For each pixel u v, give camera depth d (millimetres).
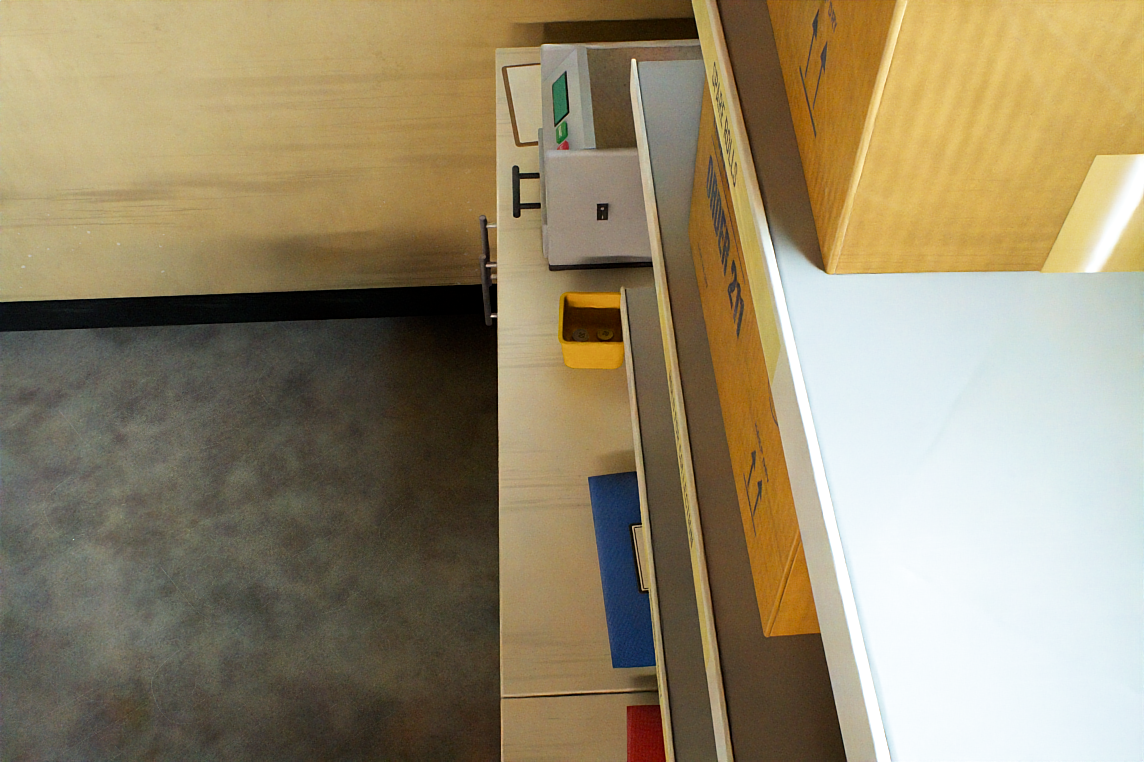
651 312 1196
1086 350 409
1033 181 396
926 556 355
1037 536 359
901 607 343
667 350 786
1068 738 317
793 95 489
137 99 2256
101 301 2720
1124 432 385
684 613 972
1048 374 401
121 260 2615
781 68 515
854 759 335
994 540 358
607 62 1648
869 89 368
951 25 345
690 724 909
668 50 1651
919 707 323
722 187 692
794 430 399
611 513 1382
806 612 614
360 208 2522
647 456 1077
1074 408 392
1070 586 348
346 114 2312
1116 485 371
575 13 2149
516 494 1426
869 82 368
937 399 394
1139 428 386
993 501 368
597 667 1277
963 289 428
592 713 1242
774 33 531
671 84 963
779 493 575
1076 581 349
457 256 2660
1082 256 427
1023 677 329
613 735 1226
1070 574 350
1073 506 366
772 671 624
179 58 2184
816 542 372
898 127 376
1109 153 387
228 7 2101
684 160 900
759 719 606
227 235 2568
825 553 361
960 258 427
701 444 722
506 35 2180
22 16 2094
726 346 707
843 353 408
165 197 2467
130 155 2369
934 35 347
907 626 339
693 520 686
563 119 1584
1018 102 368
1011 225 413
